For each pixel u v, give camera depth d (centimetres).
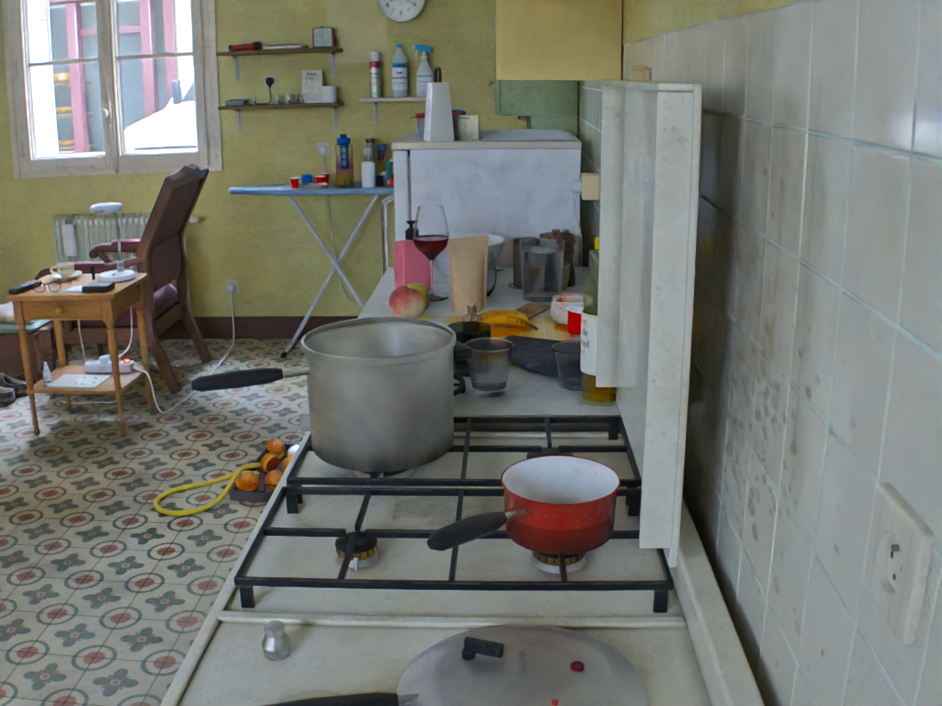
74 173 509.7
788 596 83.0
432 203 279.7
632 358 135.3
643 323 124.2
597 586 105.1
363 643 100.7
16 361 449.6
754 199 95.7
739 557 101.6
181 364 488.6
